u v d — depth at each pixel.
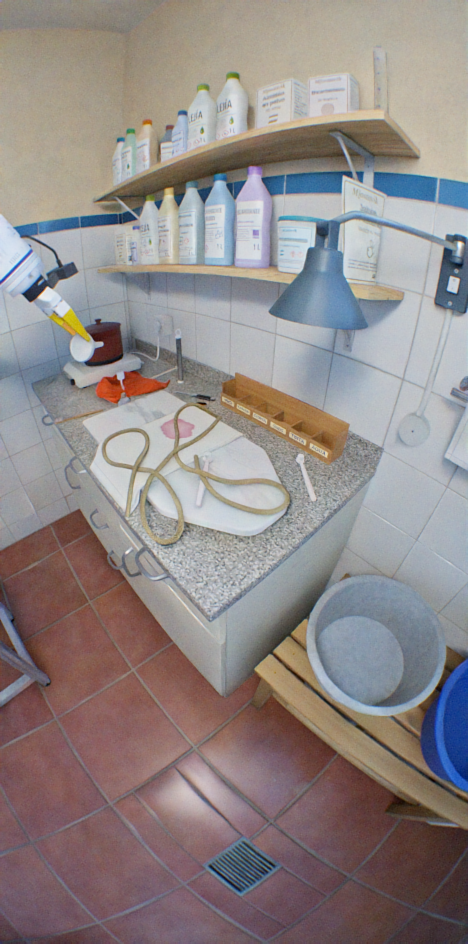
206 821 0.659
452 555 0.710
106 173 0.997
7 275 0.430
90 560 1.574
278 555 0.582
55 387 1.193
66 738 0.855
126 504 0.638
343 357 0.754
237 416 0.991
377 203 0.459
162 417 0.868
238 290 0.911
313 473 0.776
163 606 0.922
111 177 1.025
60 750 0.806
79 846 0.492
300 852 0.542
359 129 0.315
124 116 0.822
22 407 1.338
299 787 0.764
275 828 0.634
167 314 1.253
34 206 0.889
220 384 1.157
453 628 0.769
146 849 0.540
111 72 0.623
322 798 0.718
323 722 0.636
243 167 0.650
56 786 0.679
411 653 0.728
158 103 0.681
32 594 1.366
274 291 0.816
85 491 1.180
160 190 0.921
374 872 0.411
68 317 0.557
